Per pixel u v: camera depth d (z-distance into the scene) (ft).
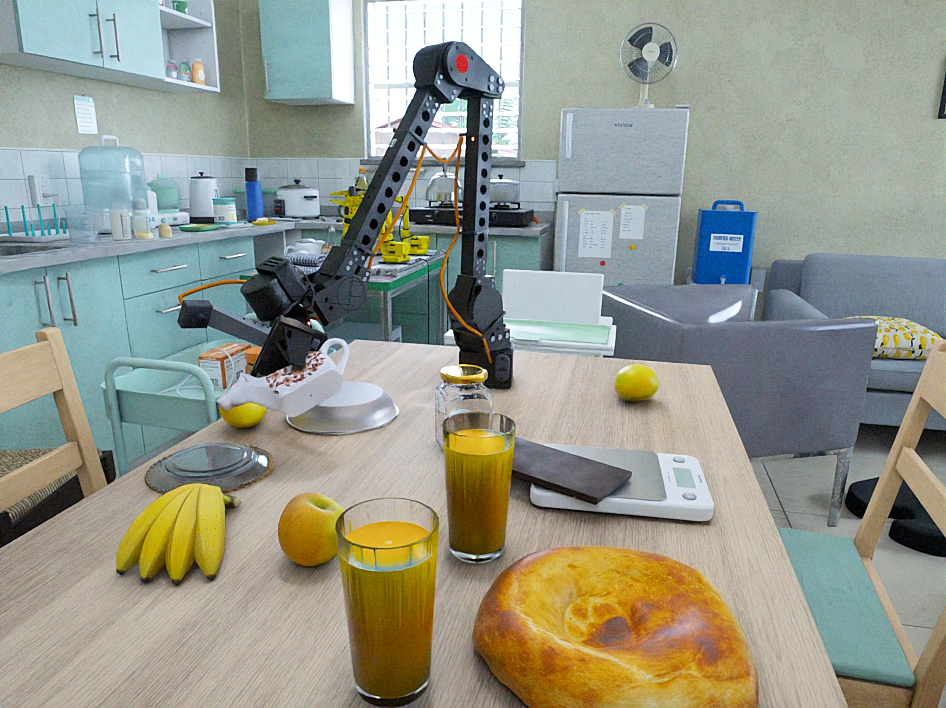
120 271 7.304
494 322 3.821
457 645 1.770
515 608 1.688
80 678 1.611
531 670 1.501
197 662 1.682
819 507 7.641
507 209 10.580
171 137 10.545
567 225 9.883
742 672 1.529
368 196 3.194
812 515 7.454
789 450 6.690
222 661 1.688
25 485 3.309
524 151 11.593
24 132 7.914
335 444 3.083
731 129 10.756
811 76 10.274
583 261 9.983
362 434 3.208
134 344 7.620
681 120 9.122
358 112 12.043
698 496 2.463
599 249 9.877
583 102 11.146
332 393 2.744
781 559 2.195
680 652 1.546
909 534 6.763
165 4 10.050
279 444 3.071
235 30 11.944
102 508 2.447
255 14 11.939
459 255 10.515
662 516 2.419
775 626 1.859
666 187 9.419
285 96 11.261
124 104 9.483
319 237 10.957
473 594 1.991
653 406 3.676
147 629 1.799
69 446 3.616
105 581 2.007
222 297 9.257
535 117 11.388
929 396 3.581
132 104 9.638
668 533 2.353
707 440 3.205
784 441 6.632
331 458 2.930
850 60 10.088
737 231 10.316
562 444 2.911
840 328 6.402
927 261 10.050
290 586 2.010
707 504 2.402
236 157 12.342
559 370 4.334
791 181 10.776
